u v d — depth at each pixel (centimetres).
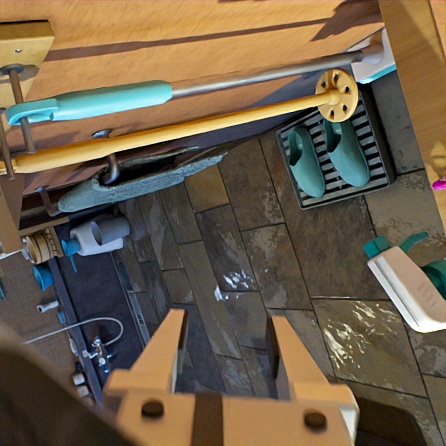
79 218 404.2
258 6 58.7
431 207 151.8
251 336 265.4
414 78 59.8
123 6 47.0
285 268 221.6
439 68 57.0
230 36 66.1
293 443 12.2
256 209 225.6
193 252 290.8
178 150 116.7
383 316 181.9
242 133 183.9
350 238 183.1
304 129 177.9
